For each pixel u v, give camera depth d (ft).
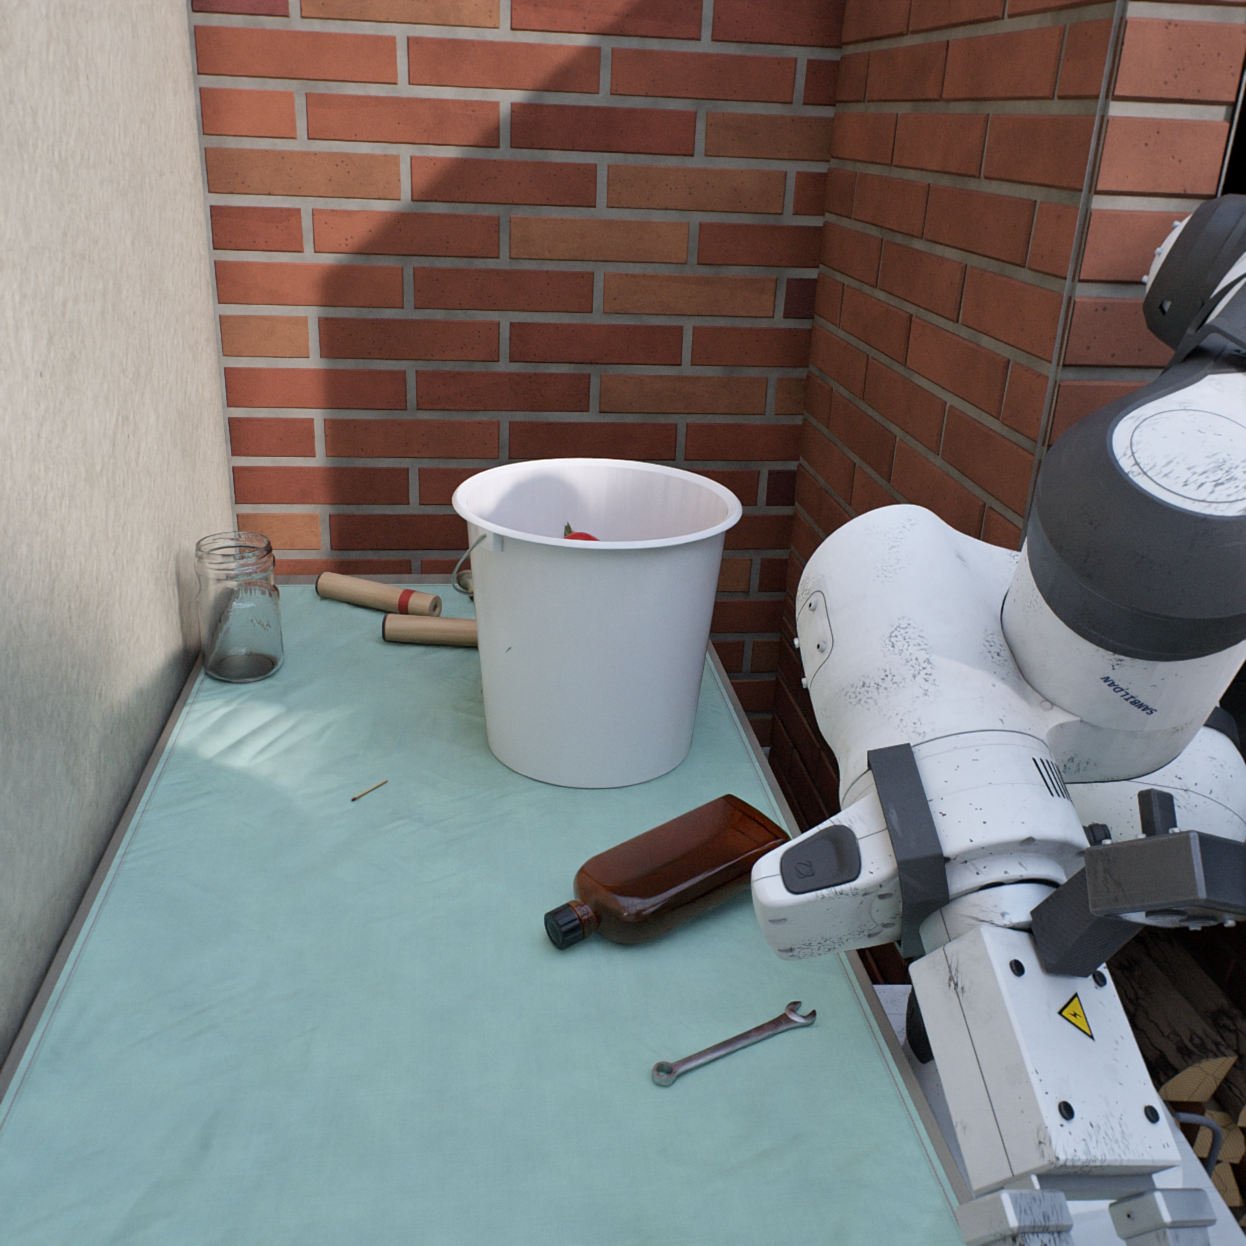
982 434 3.660
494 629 3.709
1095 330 3.177
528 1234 2.295
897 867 1.437
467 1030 2.796
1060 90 3.161
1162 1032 5.155
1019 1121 1.285
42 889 2.977
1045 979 1.392
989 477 3.613
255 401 5.286
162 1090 2.587
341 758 3.930
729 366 5.501
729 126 5.088
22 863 2.846
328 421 5.361
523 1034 2.791
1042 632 1.564
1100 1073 1.349
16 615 2.821
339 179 4.975
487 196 5.074
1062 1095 1.292
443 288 5.199
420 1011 2.847
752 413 5.595
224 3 4.674
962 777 1.470
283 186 4.959
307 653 4.665
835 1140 2.540
